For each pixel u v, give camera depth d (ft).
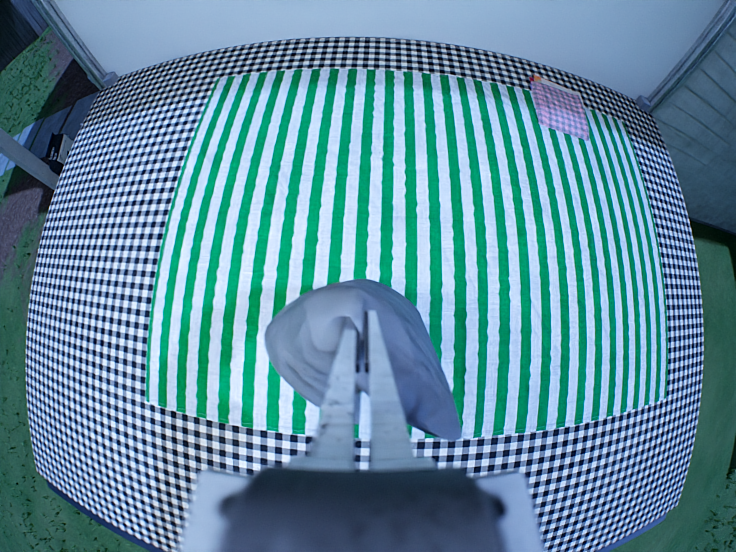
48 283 1.828
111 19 1.595
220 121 2.112
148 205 1.961
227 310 1.786
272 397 1.671
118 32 1.785
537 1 1.630
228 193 1.962
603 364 1.679
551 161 2.021
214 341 1.743
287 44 2.320
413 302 1.793
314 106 2.120
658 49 1.501
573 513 1.426
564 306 1.776
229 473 0.170
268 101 2.144
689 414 1.519
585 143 2.076
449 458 1.583
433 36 2.252
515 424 1.616
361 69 2.213
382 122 2.079
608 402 1.614
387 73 2.201
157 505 1.459
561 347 1.717
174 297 1.803
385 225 1.899
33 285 1.823
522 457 1.565
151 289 1.818
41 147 5.581
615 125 2.149
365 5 1.979
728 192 3.218
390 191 1.951
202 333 1.753
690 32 1.064
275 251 1.867
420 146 2.031
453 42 2.287
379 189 1.955
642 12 1.232
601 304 1.773
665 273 1.821
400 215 1.912
